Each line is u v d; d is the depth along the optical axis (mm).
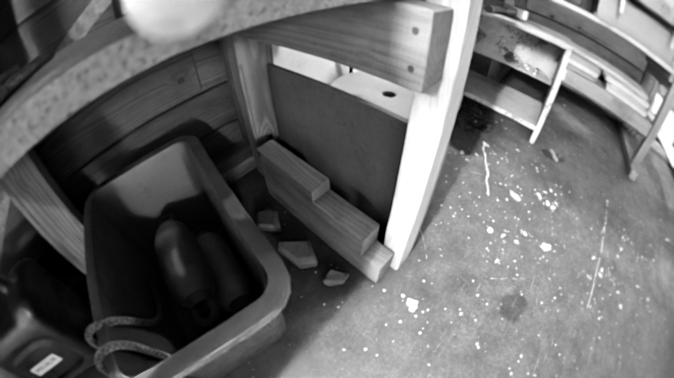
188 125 632
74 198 433
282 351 433
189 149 481
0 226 242
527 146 864
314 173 539
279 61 695
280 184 605
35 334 187
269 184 663
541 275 514
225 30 111
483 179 742
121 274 346
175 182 512
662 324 300
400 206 424
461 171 766
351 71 887
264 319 259
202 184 539
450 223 636
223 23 108
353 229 482
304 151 650
